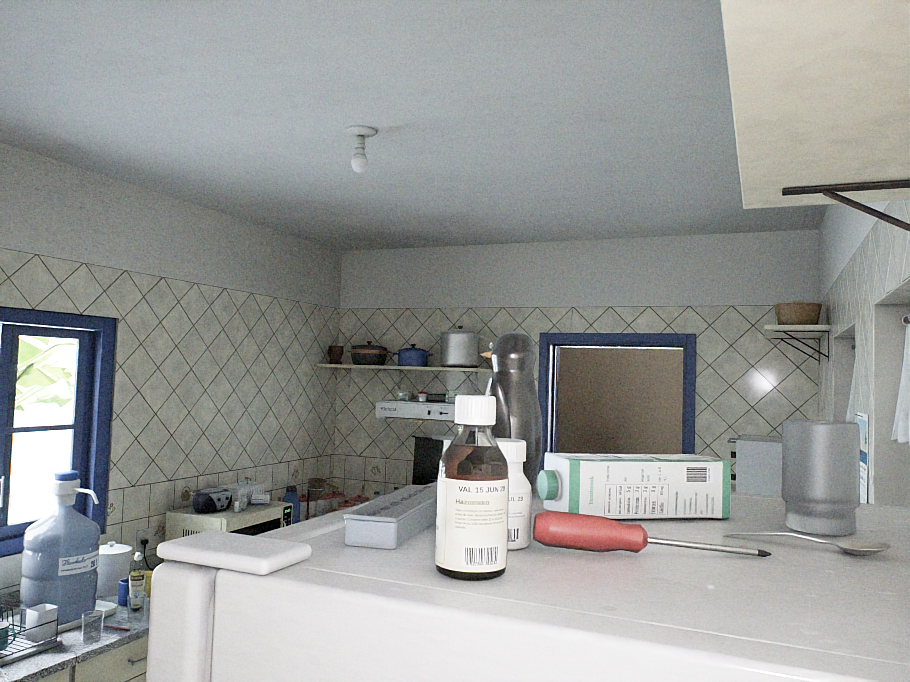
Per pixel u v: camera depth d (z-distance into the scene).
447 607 0.451
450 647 0.443
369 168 3.053
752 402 4.034
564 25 1.762
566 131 2.517
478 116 2.399
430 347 4.841
